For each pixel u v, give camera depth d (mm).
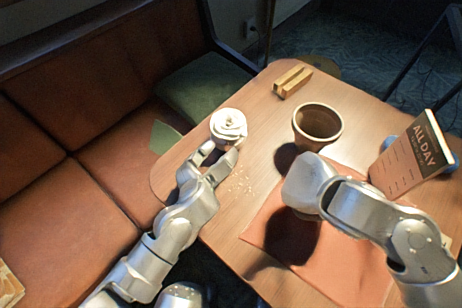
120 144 980
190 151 615
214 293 1057
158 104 1097
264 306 1028
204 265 1142
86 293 732
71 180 899
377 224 239
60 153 902
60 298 696
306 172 334
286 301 438
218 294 1077
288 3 1745
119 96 966
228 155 447
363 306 433
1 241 783
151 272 305
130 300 295
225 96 963
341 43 2071
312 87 736
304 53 1999
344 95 717
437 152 375
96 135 975
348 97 713
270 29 1259
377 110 685
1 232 796
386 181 501
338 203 259
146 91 1065
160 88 1029
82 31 783
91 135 953
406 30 2122
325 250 484
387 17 2152
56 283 714
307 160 344
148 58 974
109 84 915
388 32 2151
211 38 1164
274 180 570
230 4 1418
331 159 598
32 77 726
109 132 1016
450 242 491
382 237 242
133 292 291
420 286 232
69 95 831
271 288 450
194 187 358
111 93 938
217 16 1390
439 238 235
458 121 1597
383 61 1937
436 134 380
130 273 295
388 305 434
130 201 853
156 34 965
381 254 479
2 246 775
